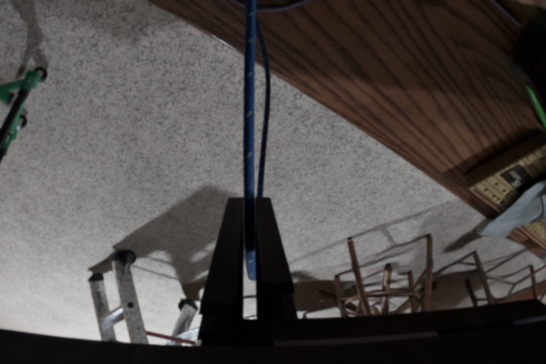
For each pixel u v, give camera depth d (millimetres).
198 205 1881
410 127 391
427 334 57
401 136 402
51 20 1080
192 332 2475
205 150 1578
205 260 2336
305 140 1539
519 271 2646
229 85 1323
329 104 368
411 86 349
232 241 85
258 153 1596
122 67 1246
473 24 293
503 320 59
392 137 403
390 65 331
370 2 284
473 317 61
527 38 299
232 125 1471
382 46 316
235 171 1684
